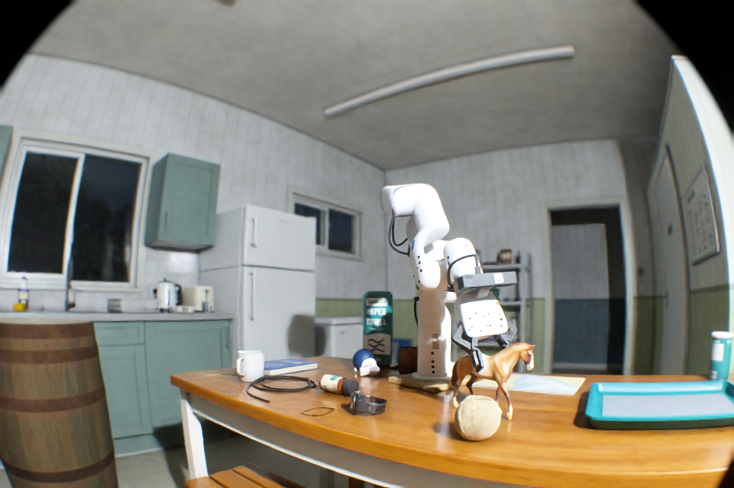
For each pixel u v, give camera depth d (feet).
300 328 9.502
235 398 2.797
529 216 12.863
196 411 3.445
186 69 7.794
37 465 2.804
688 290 5.380
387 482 2.055
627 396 2.235
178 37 6.327
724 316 3.232
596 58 6.326
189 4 5.236
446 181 15.020
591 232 15.169
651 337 9.815
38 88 5.134
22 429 2.761
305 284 9.667
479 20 6.099
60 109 5.840
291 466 6.686
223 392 2.970
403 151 14.523
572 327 15.782
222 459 6.724
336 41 7.339
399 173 16.447
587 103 8.685
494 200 13.735
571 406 2.288
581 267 15.537
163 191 7.594
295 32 6.886
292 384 3.433
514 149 13.110
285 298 9.118
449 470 1.682
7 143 4.239
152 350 6.656
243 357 3.457
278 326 8.923
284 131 11.983
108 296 7.449
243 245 8.223
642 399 2.078
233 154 10.368
